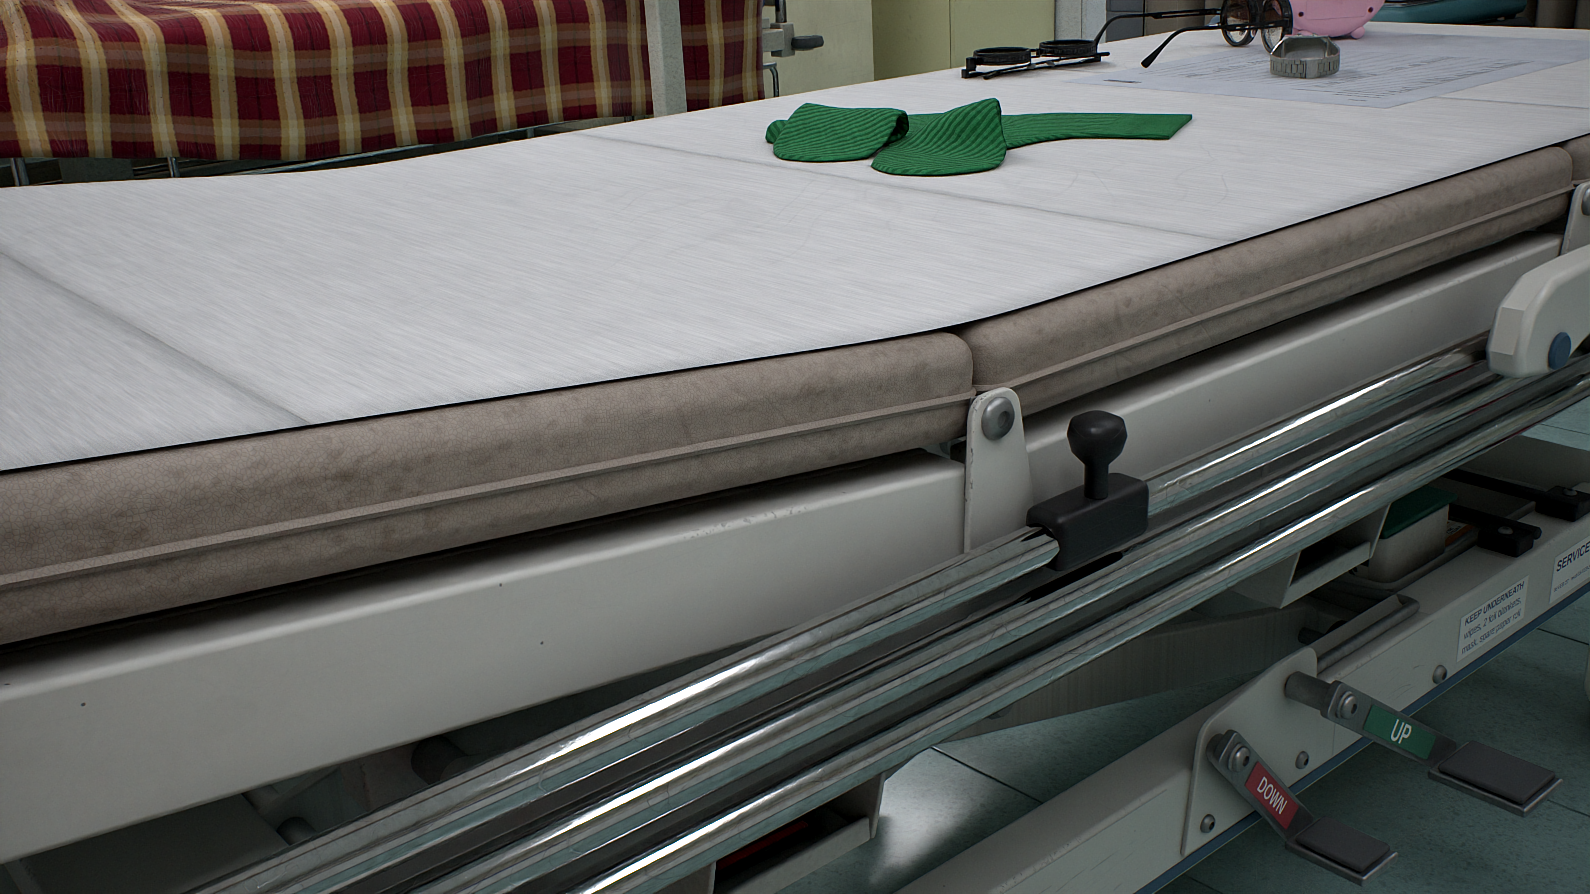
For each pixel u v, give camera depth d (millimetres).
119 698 419
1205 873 1223
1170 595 693
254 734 447
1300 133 994
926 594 583
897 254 742
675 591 538
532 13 2919
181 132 2545
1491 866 1213
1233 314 723
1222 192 837
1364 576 1150
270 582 445
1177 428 712
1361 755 1370
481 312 615
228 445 434
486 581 487
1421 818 1277
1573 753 1355
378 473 455
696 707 518
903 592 580
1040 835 854
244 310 602
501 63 2904
